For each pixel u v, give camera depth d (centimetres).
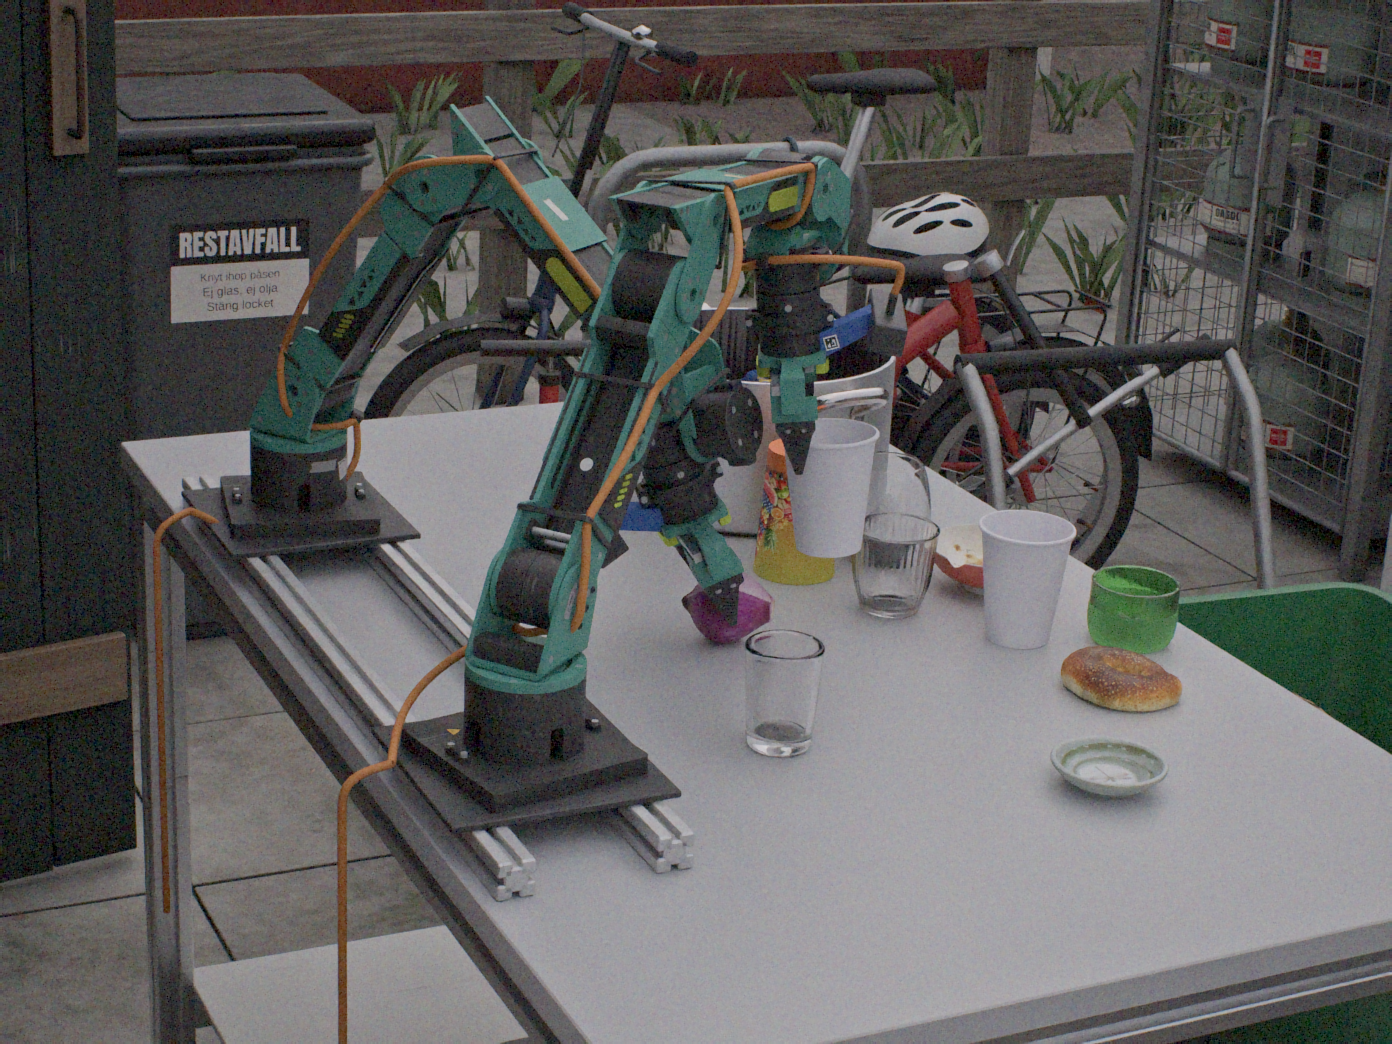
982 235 509.2
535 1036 179.9
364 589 241.0
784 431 222.9
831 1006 173.5
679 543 233.4
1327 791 209.5
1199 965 181.9
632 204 200.8
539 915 183.4
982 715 220.7
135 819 374.2
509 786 191.2
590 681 223.4
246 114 429.2
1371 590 332.1
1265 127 516.4
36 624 355.0
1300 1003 189.3
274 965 304.1
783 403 220.1
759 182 206.6
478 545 253.6
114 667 362.1
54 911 361.1
